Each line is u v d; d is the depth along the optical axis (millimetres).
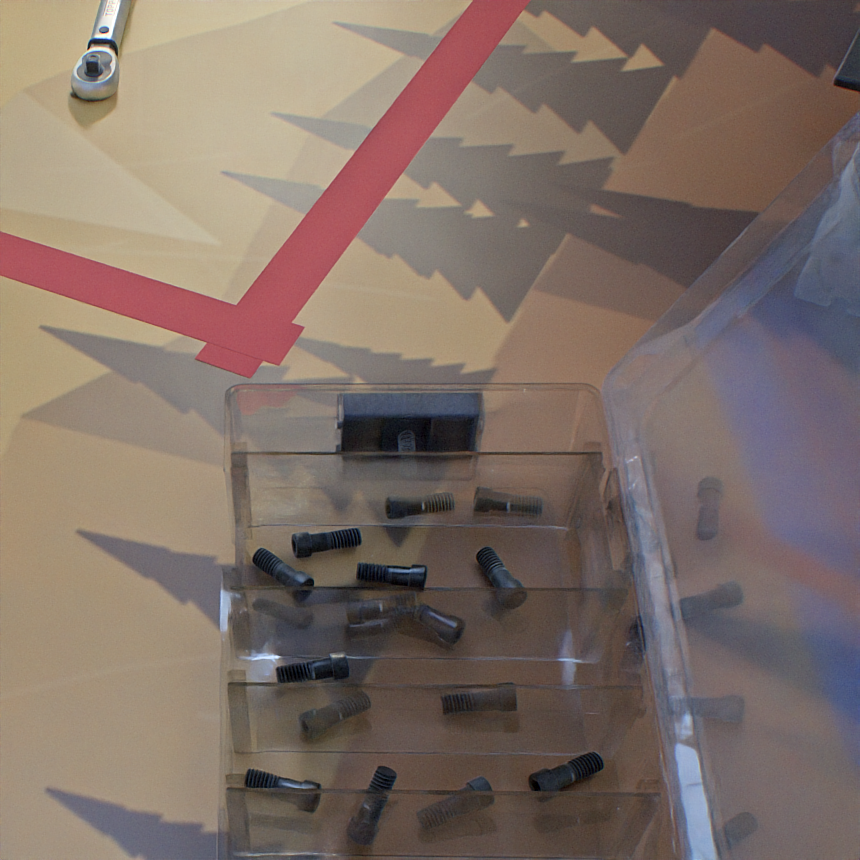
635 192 779
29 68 867
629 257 751
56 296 756
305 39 870
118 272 763
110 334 738
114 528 668
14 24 893
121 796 591
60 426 705
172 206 791
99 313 747
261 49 866
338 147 812
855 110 809
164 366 724
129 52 871
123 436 699
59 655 631
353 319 736
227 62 861
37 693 620
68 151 822
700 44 849
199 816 584
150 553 659
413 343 724
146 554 659
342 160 806
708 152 795
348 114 828
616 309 731
